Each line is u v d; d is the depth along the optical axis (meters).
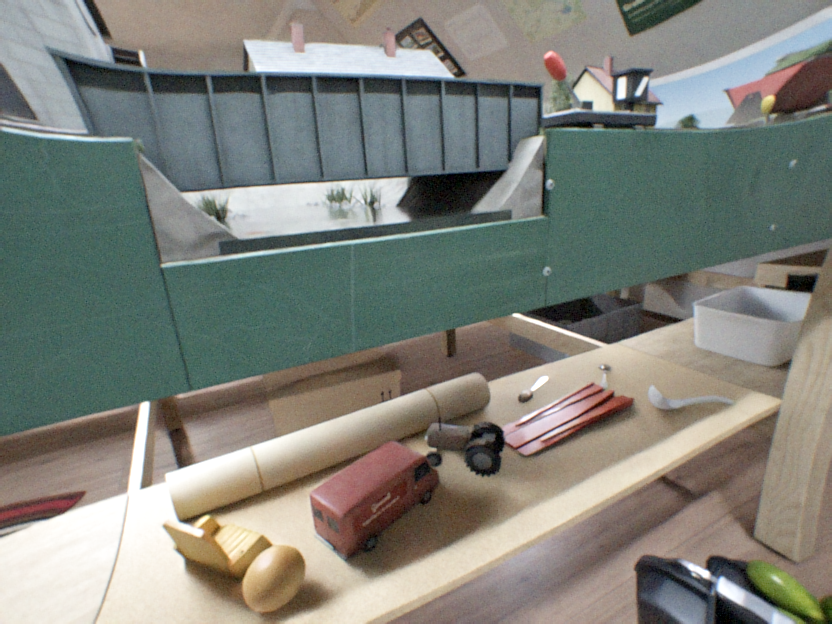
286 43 0.945
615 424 0.843
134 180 0.205
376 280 0.277
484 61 2.813
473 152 0.321
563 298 0.358
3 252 0.191
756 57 1.805
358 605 0.512
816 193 0.502
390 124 0.288
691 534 0.993
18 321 0.199
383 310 0.285
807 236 0.524
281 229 0.281
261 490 0.704
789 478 0.884
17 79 0.385
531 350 2.057
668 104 2.094
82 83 0.213
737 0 1.756
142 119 0.225
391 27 3.074
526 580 0.916
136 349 0.224
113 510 0.693
